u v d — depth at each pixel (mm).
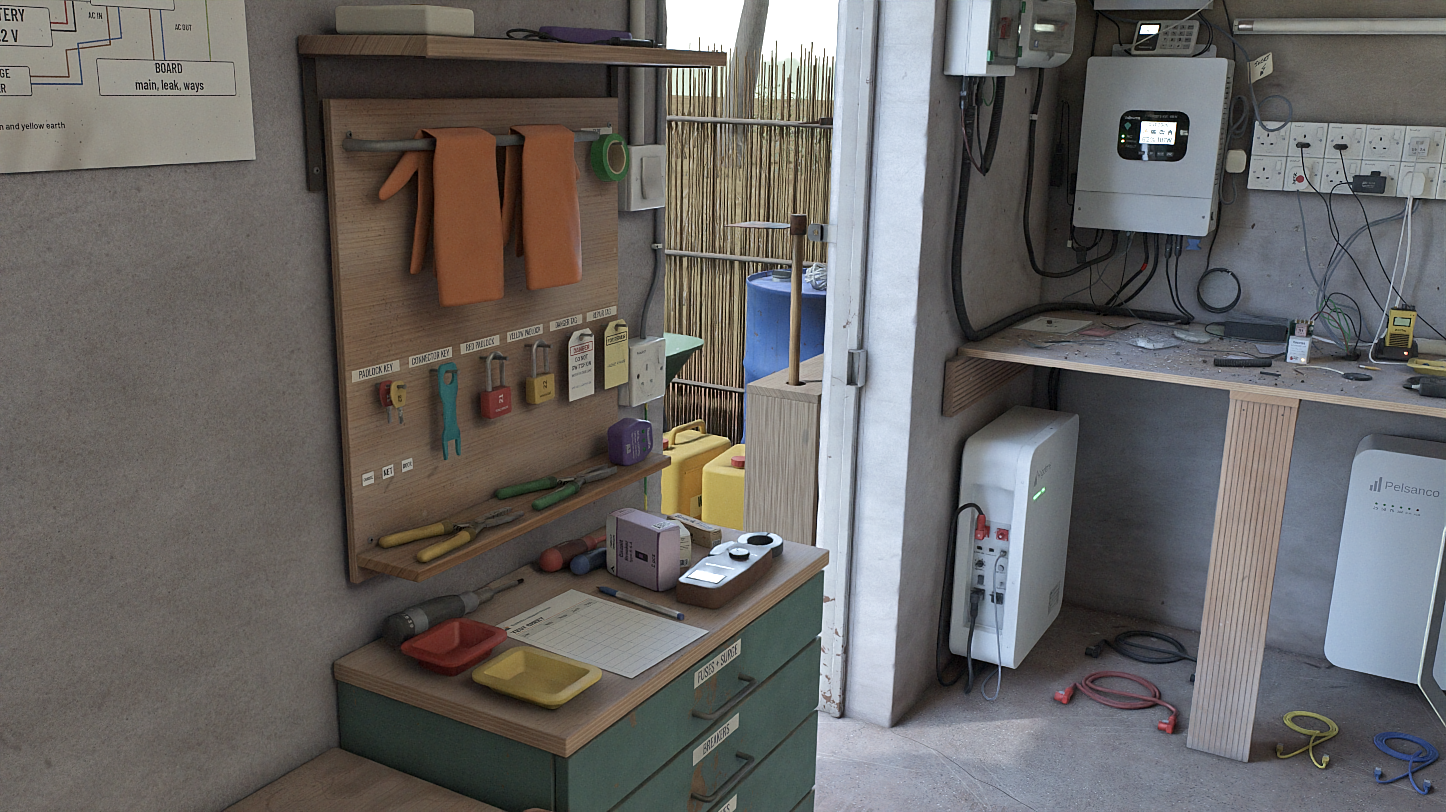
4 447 1030
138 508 1148
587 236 1654
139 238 1110
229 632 1260
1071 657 3483
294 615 1332
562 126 1506
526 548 1673
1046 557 3360
